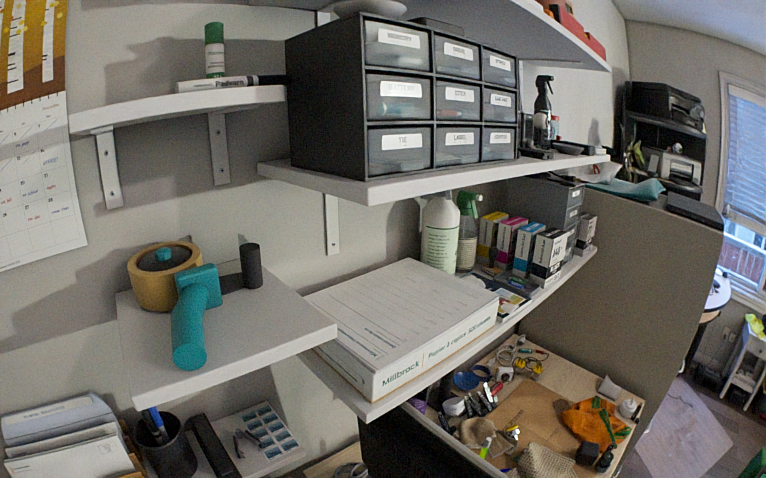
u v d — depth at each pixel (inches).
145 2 13.73
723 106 43.13
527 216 31.72
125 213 17.03
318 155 15.78
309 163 16.59
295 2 17.31
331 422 31.60
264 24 17.91
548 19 17.05
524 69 33.71
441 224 26.52
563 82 40.56
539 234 26.68
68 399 17.01
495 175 17.11
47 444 15.12
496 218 30.84
